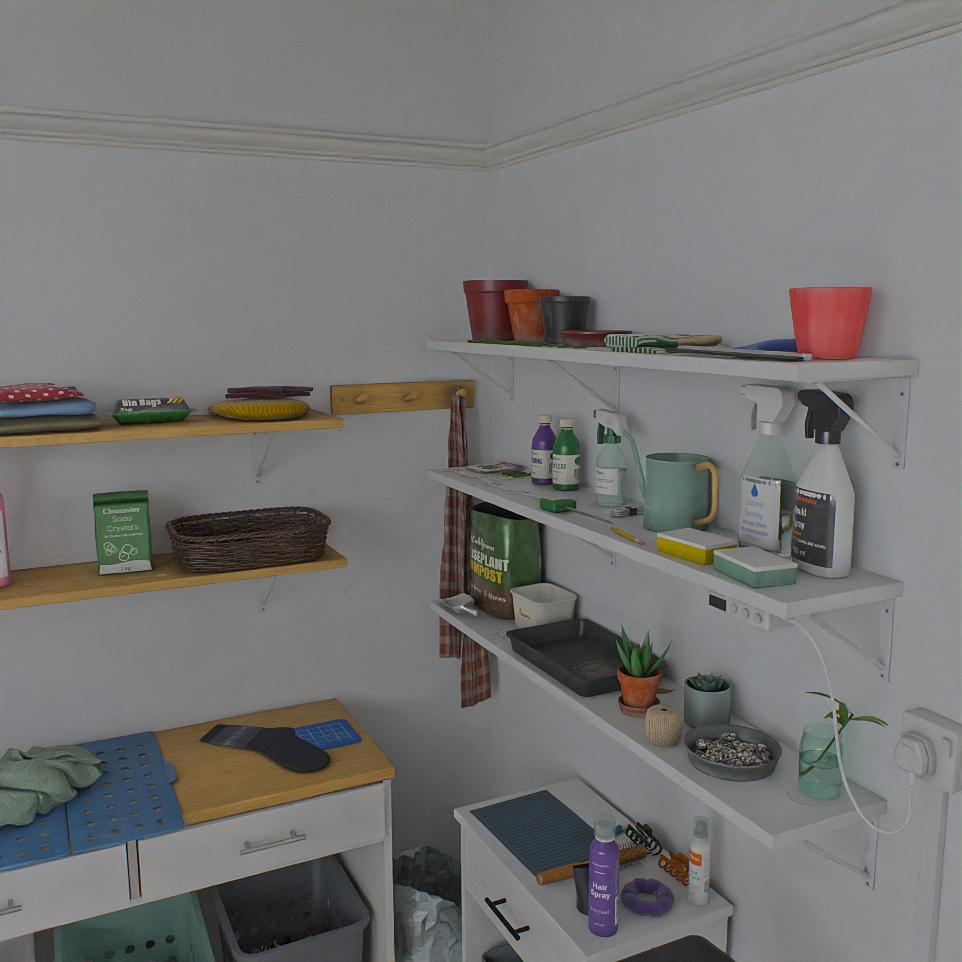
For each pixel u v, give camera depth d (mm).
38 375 1982
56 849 1692
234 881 2284
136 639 2152
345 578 2353
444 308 2361
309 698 2359
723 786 1428
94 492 2065
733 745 1530
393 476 2369
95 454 2054
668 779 1877
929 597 1295
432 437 2399
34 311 1960
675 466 1598
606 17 1862
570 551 2149
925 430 1279
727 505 1654
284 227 2158
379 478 2353
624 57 1820
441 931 2210
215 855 1847
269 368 2192
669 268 1747
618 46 1834
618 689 1783
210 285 2106
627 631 1966
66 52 1915
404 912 2195
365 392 2218
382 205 2251
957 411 1233
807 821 1329
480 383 2436
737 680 1667
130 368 2059
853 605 1293
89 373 2024
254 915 2314
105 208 1990
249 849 1841
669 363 1413
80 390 2022
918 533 1302
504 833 1921
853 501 1333
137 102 1986
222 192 2088
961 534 1242
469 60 2292
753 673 1628
